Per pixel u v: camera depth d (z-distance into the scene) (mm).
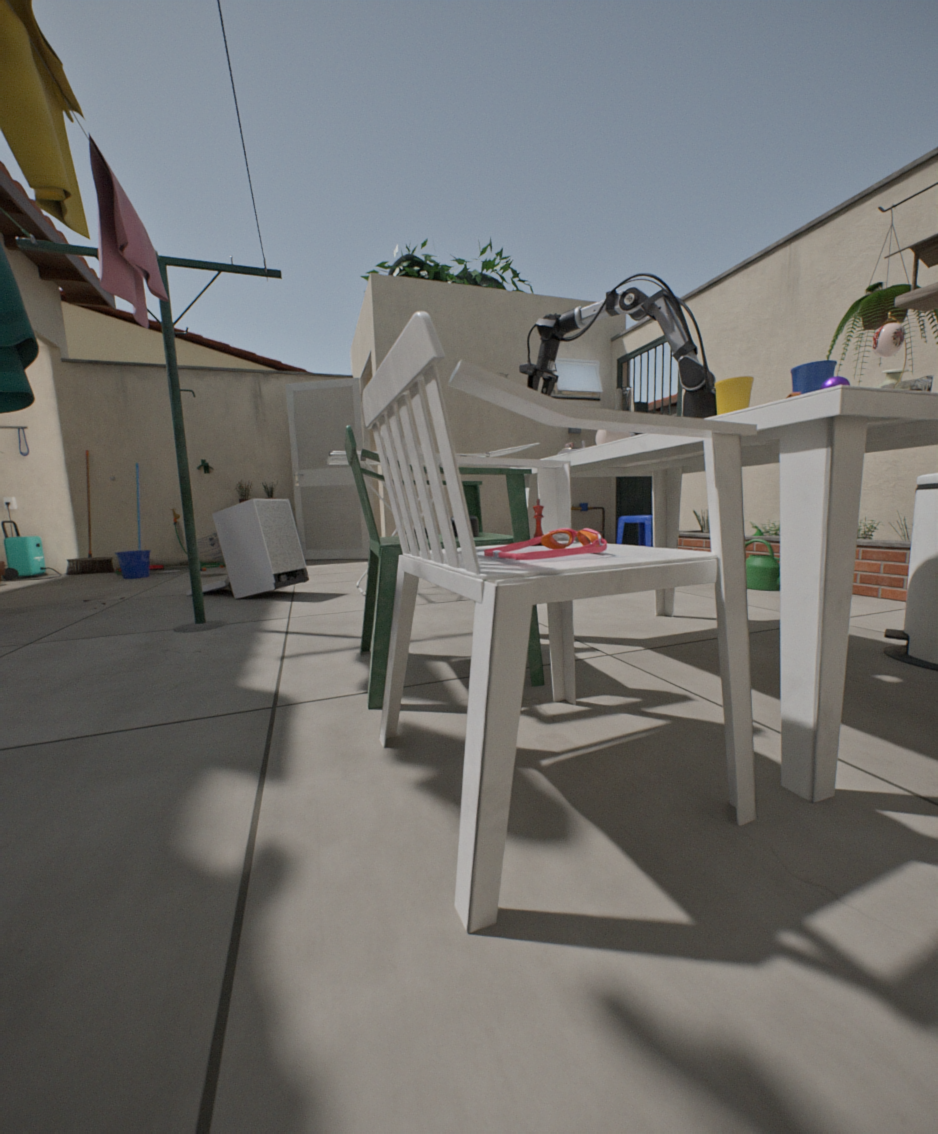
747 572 2715
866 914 572
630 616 2152
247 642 1940
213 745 1062
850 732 1017
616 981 503
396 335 4113
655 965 518
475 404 4417
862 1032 446
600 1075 420
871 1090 402
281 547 2976
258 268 2161
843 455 751
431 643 1826
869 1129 378
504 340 4437
